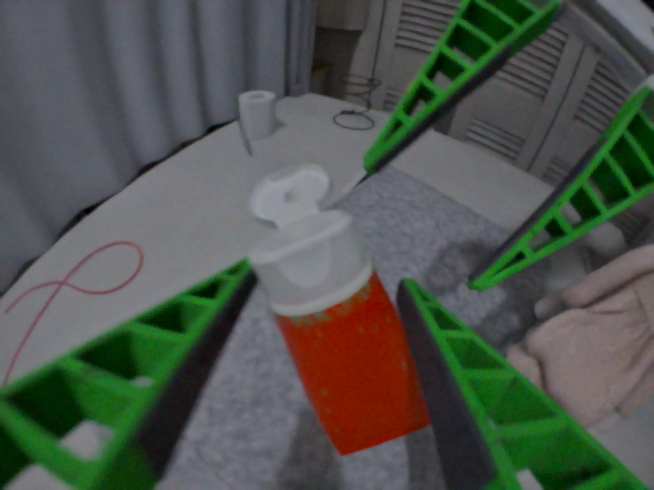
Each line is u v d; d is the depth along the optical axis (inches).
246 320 10.49
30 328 8.30
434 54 3.24
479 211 16.75
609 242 16.86
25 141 8.48
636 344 5.48
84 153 11.98
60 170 11.37
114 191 14.85
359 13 34.87
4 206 8.20
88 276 10.88
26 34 5.51
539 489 6.34
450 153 21.65
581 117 30.14
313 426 8.16
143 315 2.12
